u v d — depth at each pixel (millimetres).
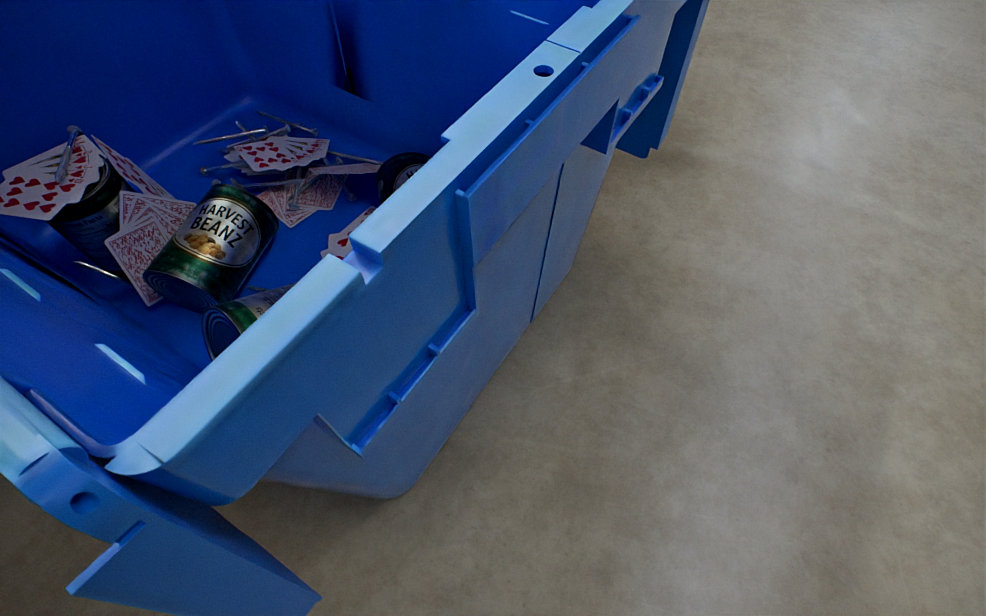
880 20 790
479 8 399
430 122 516
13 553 371
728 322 488
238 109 642
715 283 513
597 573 370
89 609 353
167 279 427
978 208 575
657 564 374
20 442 98
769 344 475
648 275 517
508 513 392
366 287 151
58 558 370
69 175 419
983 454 422
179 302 466
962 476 412
